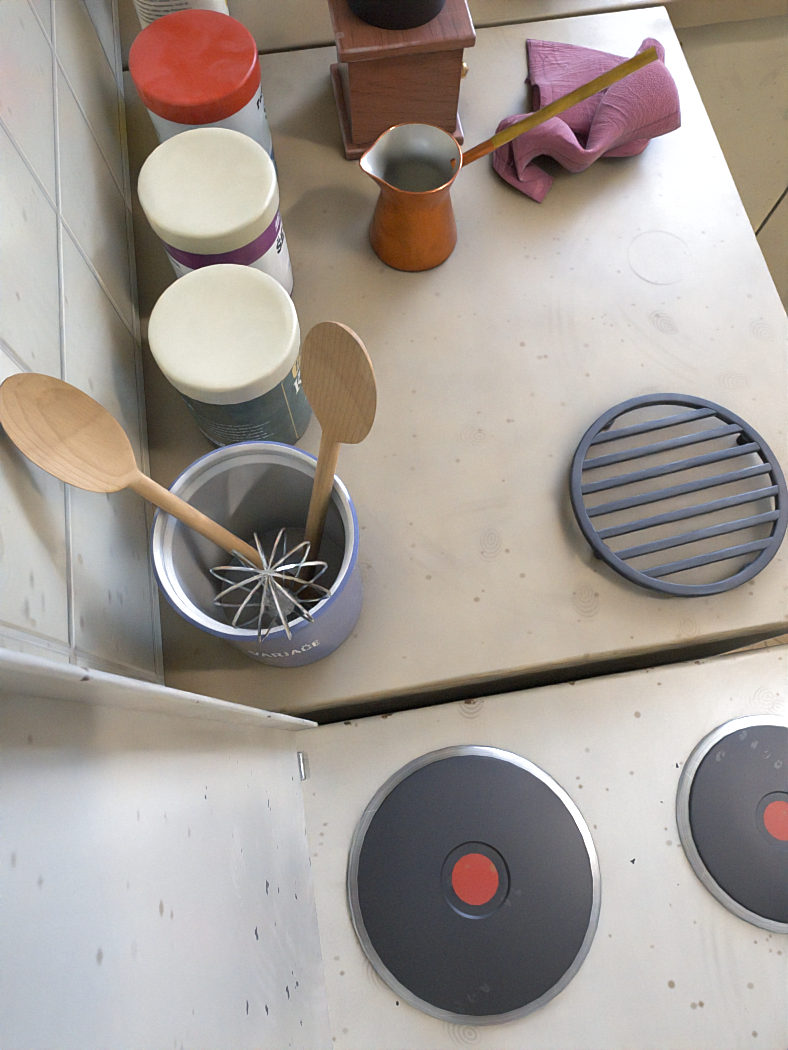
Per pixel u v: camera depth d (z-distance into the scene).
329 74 0.748
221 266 0.518
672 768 0.572
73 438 0.375
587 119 0.698
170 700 0.222
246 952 0.303
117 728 0.215
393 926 0.529
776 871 0.542
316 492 0.429
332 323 0.306
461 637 0.566
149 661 0.524
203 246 0.536
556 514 0.598
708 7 0.801
